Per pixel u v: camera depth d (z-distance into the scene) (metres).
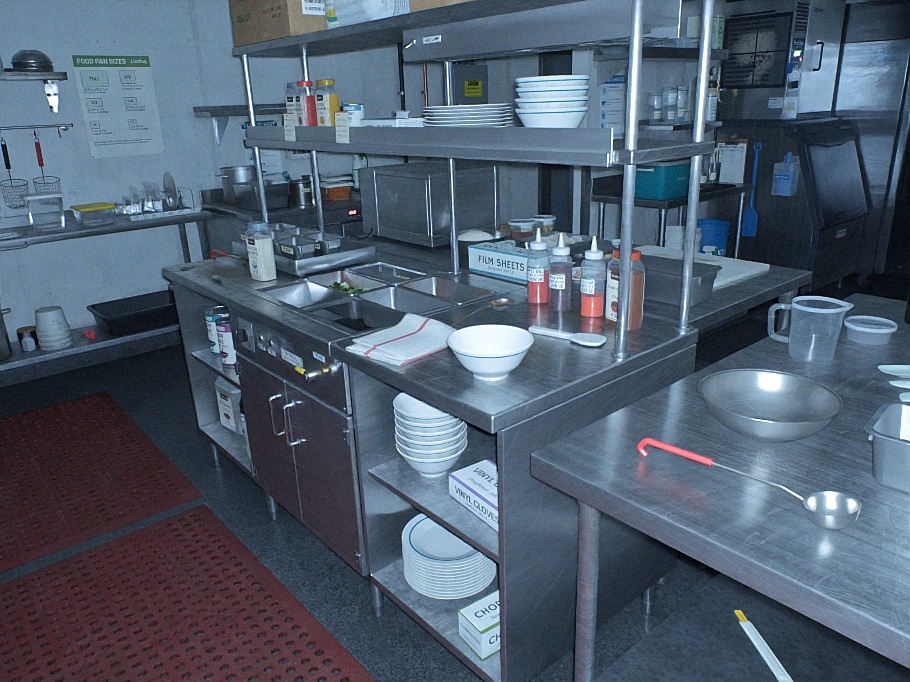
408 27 1.915
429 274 2.386
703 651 1.598
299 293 2.423
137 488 2.824
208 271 2.598
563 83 1.666
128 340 3.960
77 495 2.790
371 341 1.696
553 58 5.913
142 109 4.111
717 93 4.722
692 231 1.675
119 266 4.237
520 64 5.802
